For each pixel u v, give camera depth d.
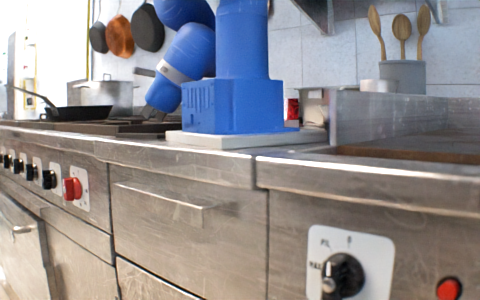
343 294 0.385
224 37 0.599
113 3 2.207
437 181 0.306
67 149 0.848
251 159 0.458
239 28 0.589
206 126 0.576
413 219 0.348
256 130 0.573
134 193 0.635
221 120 0.559
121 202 0.739
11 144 1.331
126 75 2.124
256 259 0.500
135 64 2.053
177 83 0.686
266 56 0.613
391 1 1.071
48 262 1.119
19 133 1.147
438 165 0.343
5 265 1.605
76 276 0.958
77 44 2.593
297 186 0.413
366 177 0.356
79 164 0.864
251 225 0.503
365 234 0.385
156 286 0.675
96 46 2.249
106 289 0.829
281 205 0.462
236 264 0.526
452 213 0.297
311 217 0.433
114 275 0.791
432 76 1.005
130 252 0.731
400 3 1.051
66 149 0.853
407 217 0.352
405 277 0.353
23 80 3.448
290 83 1.360
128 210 0.722
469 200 0.285
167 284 0.651
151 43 1.839
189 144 0.599
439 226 0.328
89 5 2.356
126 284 0.757
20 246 1.301
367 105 0.608
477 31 0.893
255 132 0.572
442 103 0.880
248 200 0.504
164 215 0.578
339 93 0.550
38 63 3.232
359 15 1.153
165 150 0.575
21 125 1.342
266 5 0.610
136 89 2.057
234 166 0.477
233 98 0.557
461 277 0.310
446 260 0.322
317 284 0.429
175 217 0.559
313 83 1.294
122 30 1.980
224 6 0.596
